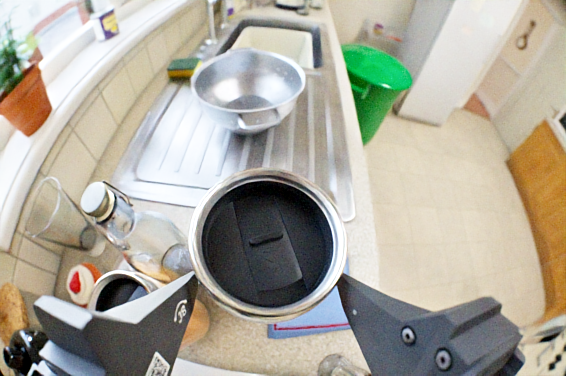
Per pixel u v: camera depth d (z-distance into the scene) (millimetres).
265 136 469
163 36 523
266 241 119
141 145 406
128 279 139
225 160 423
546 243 1289
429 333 51
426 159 1816
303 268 115
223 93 471
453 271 1281
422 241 1382
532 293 1189
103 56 314
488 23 1028
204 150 426
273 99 497
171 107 484
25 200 166
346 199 407
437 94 1734
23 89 129
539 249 1401
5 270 102
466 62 1387
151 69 517
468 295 1187
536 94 1657
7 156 152
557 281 1022
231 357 246
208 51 624
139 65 453
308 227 131
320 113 533
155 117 453
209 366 232
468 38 1201
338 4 1672
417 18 1515
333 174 435
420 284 1216
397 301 79
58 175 248
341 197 408
